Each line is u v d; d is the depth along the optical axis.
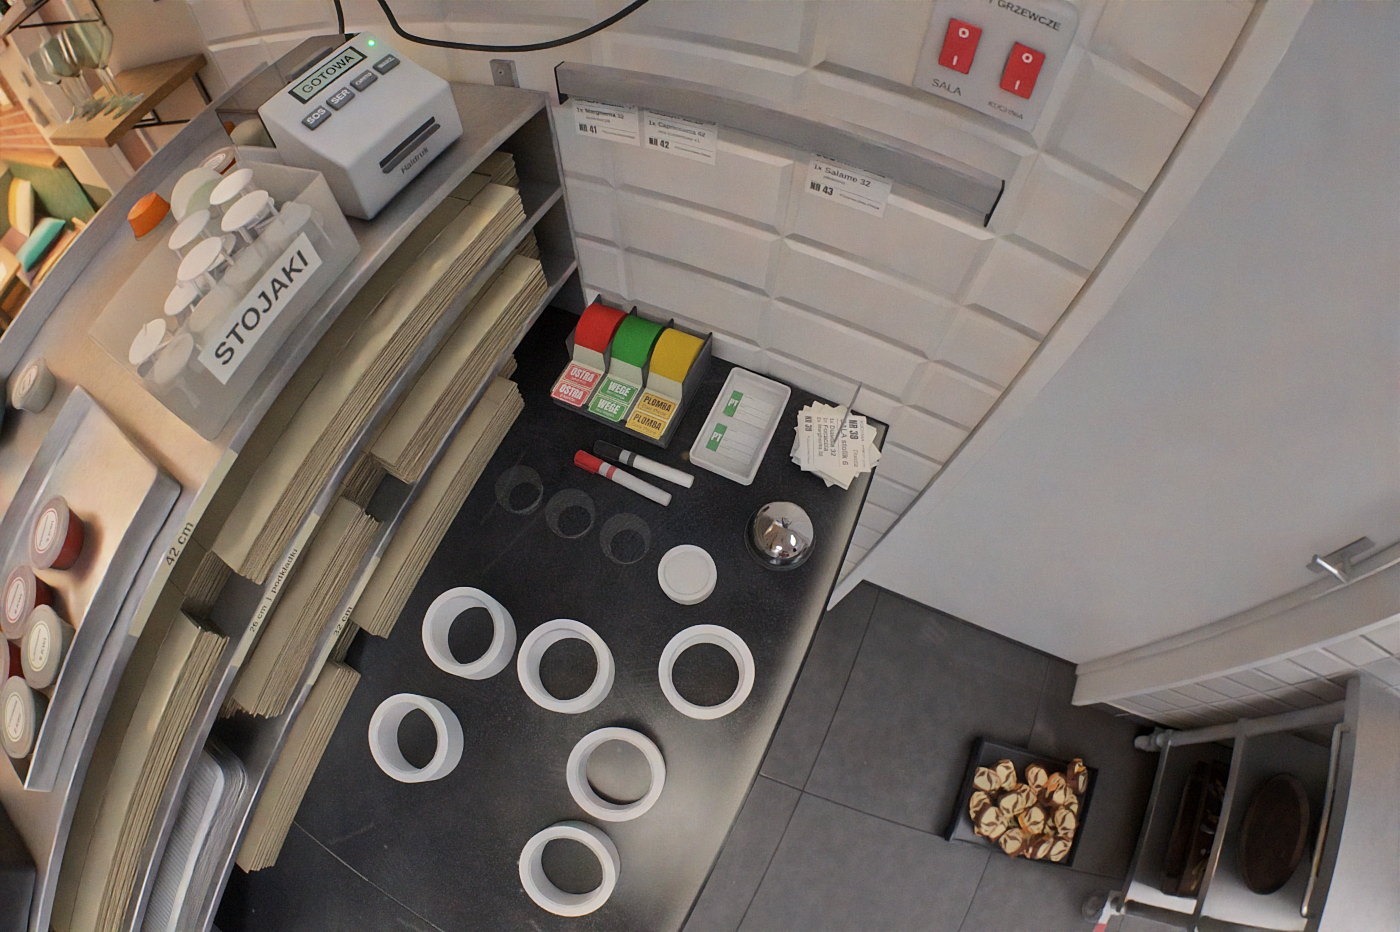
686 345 0.723
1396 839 0.431
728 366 0.814
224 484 0.409
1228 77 0.224
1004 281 0.500
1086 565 1.034
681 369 0.722
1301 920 0.651
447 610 0.630
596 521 0.714
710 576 0.656
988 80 0.311
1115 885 1.177
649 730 0.609
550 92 0.524
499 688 0.623
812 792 1.368
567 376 0.763
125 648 0.270
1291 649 0.692
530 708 0.615
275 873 0.495
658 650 0.648
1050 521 0.973
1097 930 1.041
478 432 0.695
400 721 0.598
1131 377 0.622
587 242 0.722
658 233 0.657
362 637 0.640
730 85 0.449
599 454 0.746
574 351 0.767
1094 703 1.387
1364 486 0.479
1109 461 0.767
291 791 0.519
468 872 0.527
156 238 0.449
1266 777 0.860
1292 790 0.819
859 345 0.677
